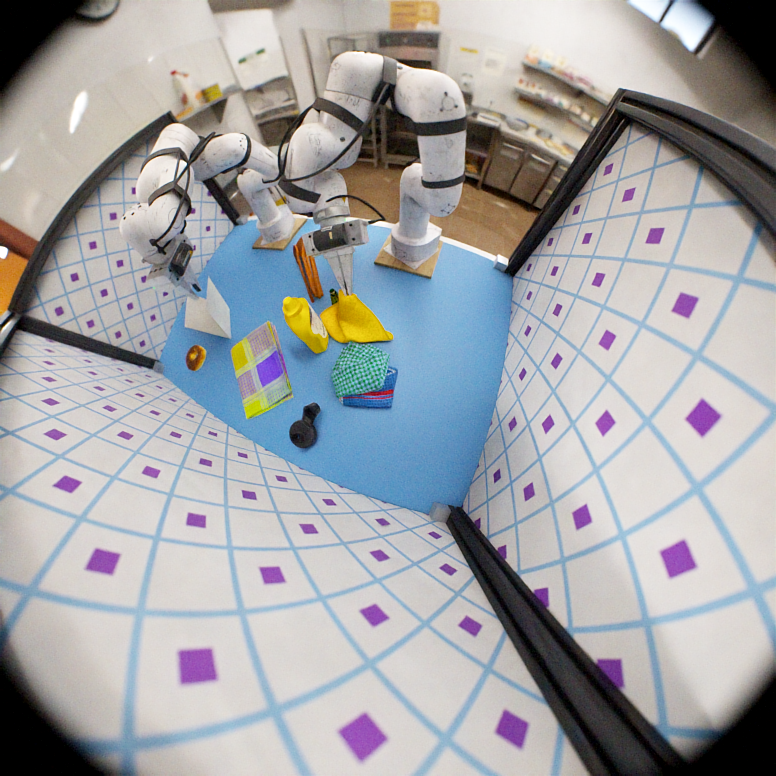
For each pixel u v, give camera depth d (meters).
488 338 0.521
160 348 0.516
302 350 0.517
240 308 0.547
